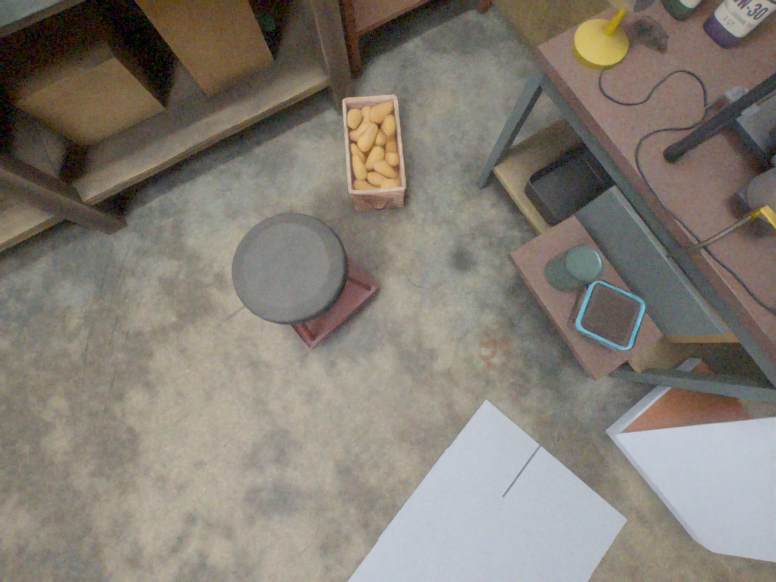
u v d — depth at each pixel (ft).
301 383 3.880
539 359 3.942
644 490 3.684
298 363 3.922
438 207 4.292
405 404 3.841
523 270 2.809
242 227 4.231
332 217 4.261
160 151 3.758
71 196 3.518
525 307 4.056
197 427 3.786
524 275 2.805
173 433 3.773
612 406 3.847
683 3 2.300
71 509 3.626
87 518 3.610
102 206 3.932
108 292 4.069
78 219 3.740
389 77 4.647
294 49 4.015
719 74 2.314
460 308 4.051
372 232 4.226
